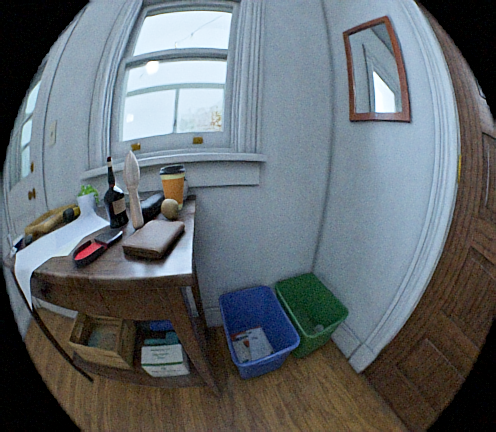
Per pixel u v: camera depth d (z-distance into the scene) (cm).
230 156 58.3
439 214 26.5
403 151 39.3
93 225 28.8
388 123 42.7
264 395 51.7
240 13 38.7
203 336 64.8
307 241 94.5
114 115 41.0
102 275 15.3
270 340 83.0
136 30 27.6
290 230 86.8
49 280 9.1
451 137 15.8
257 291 87.1
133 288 17.2
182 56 45.1
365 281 62.8
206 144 61.8
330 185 84.6
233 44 51.1
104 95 32.0
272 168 71.6
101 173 40.4
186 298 27.0
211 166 60.6
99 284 14.8
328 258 90.0
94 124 34.3
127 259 20.1
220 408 43.5
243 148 62.4
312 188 83.1
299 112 66.4
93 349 26.6
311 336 57.3
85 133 34.0
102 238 22.1
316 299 92.6
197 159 54.4
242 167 65.1
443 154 21.4
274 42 49.3
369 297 59.3
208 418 37.2
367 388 42.0
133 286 17.1
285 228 85.2
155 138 52.9
